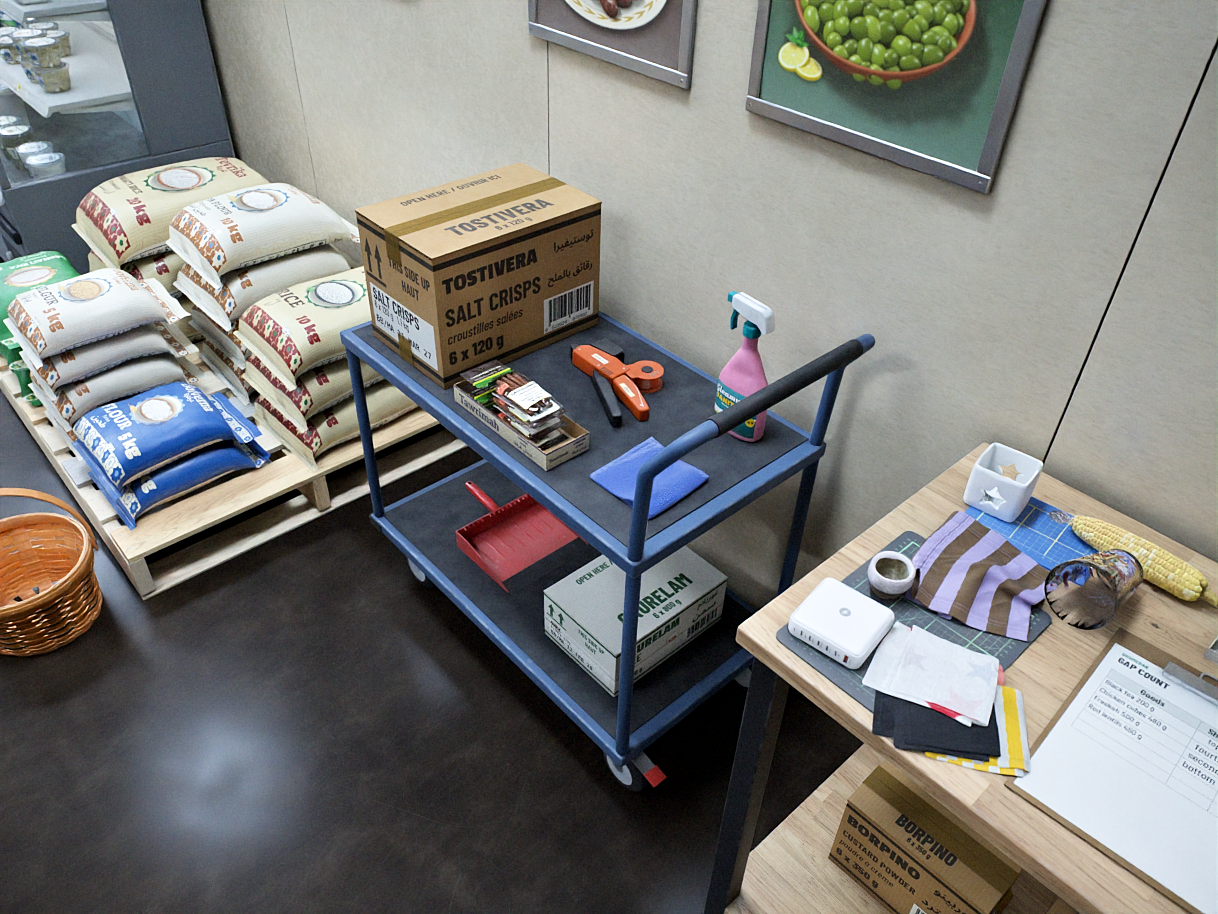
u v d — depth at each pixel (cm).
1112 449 134.9
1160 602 121.3
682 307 192.7
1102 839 94.4
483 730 205.2
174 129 322.6
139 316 244.6
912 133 137.6
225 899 174.3
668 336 199.9
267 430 264.7
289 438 257.2
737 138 163.7
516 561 219.2
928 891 146.0
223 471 244.1
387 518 230.2
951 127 132.8
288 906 173.6
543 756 200.5
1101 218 123.0
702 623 201.9
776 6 146.3
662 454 130.4
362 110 260.2
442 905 174.6
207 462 240.0
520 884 178.3
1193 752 102.9
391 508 233.4
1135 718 106.3
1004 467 142.8
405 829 186.3
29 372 270.9
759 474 164.9
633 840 186.0
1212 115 109.0
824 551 190.3
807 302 166.9
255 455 254.4
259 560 244.0
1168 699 108.6
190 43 312.8
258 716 206.2
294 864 180.0
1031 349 138.0
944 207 139.3
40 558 231.7
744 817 138.1
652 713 187.2
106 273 252.0
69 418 244.8
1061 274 130.1
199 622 226.8
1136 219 119.8
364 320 243.0
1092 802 97.7
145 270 276.4
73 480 245.2
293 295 247.7
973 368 146.7
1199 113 109.9
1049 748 102.8
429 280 168.5
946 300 145.4
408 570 242.9
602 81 183.4
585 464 165.2
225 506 238.9
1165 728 105.3
